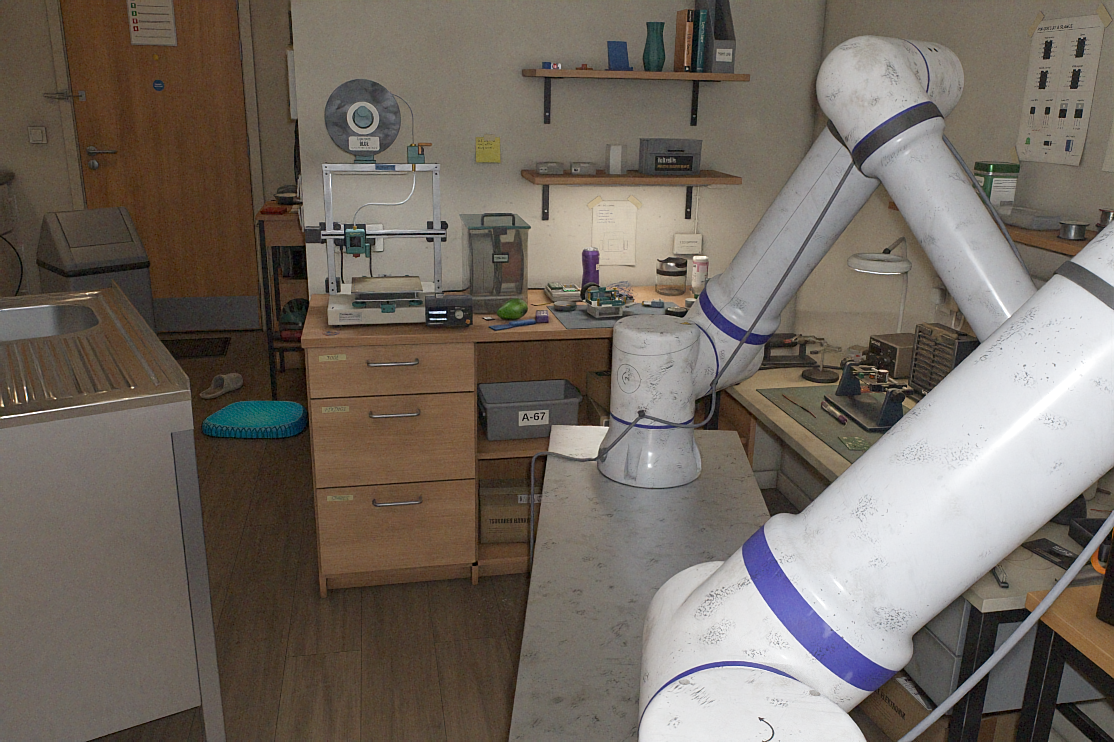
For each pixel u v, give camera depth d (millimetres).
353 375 2452
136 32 4784
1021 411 665
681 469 1680
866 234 2761
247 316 5328
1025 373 669
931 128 1284
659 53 2736
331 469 2517
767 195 3098
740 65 2950
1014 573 1383
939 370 2062
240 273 5250
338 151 2783
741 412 2824
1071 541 1485
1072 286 671
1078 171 1927
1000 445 670
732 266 1695
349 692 2243
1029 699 1322
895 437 732
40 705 1746
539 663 1166
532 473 1835
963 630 1395
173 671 1871
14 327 2349
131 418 1698
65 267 3857
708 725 633
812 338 2298
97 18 4734
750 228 3121
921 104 1290
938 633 1450
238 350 4988
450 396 2524
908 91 1292
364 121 2538
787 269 1560
